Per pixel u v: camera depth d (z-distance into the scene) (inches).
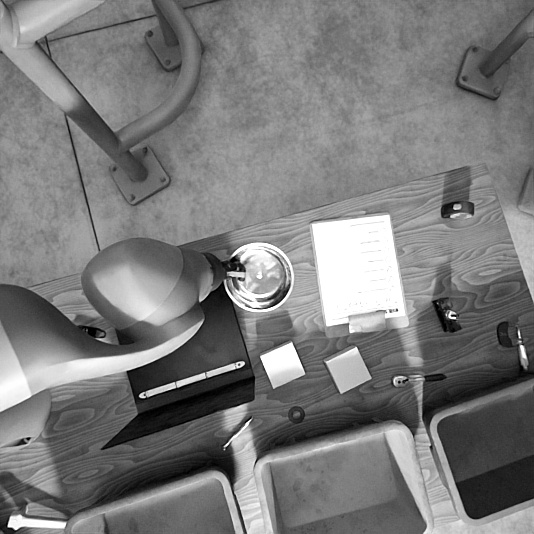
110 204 73.91
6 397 15.75
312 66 77.73
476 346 41.16
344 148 76.35
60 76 41.72
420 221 42.24
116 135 58.52
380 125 77.02
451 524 70.39
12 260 72.38
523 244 75.66
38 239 72.89
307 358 40.50
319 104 77.04
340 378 38.73
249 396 31.76
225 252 41.27
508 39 67.94
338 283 41.17
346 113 77.04
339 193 75.48
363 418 40.11
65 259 72.69
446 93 78.07
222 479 34.25
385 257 41.58
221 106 76.38
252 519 38.87
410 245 41.96
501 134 77.62
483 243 42.22
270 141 76.03
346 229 41.74
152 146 75.21
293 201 75.05
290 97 76.99
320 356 40.56
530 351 41.28
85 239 73.15
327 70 77.75
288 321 40.80
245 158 75.55
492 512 34.80
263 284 33.12
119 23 77.41
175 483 34.10
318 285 41.16
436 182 42.70
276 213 74.73
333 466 39.39
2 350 15.15
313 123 76.63
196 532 38.41
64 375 17.22
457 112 77.77
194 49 60.75
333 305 40.94
